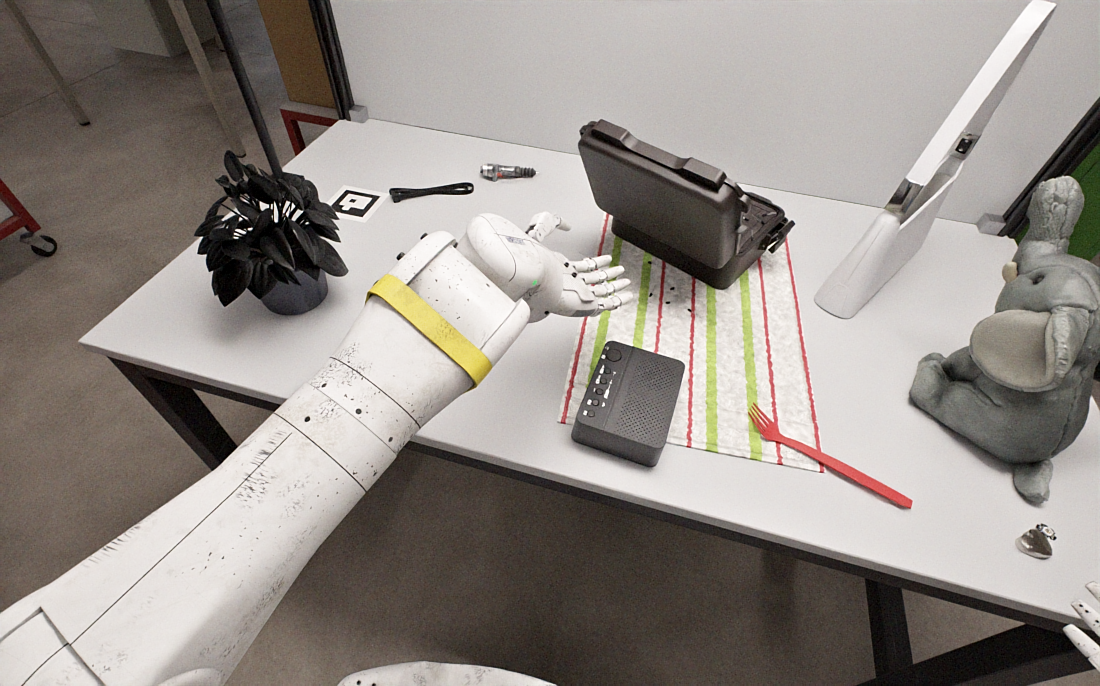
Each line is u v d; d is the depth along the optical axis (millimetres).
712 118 975
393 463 1409
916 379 681
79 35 3261
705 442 648
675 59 921
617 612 1184
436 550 1261
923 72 835
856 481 614
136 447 1416
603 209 829
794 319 794
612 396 633
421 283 365
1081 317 528
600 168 722
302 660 1103
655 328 773
